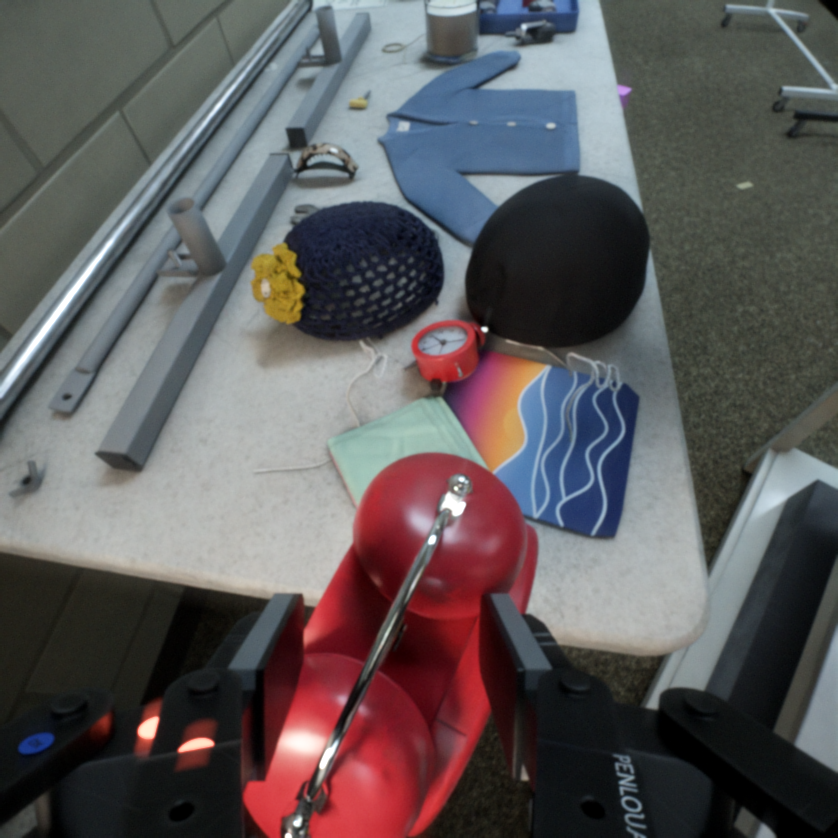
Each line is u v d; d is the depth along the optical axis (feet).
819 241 5.175
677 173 6.068
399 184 2.118
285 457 1.407
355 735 0.342
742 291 4.848
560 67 2.689
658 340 1.533
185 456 1.437
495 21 2.972
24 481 1.408
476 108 2.429
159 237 2.078
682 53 8.033
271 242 1.984
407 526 0.402
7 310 1.887
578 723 0.223
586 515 1.221
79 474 1.433
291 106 2.681
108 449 1.354
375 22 3.328
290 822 0.320
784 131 6.455
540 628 0.353
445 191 2.035
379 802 0.336
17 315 1.932
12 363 1.580
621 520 1.221
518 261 1.360
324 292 1.488
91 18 2.104
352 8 3.530
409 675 0.423
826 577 2.545
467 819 2.742
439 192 2.035
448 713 0.408
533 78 2.635
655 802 0.223
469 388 1.471
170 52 2.657
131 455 1.371
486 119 2.327
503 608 0.358
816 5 9.456
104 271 1.895
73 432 1.524
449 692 0.412
